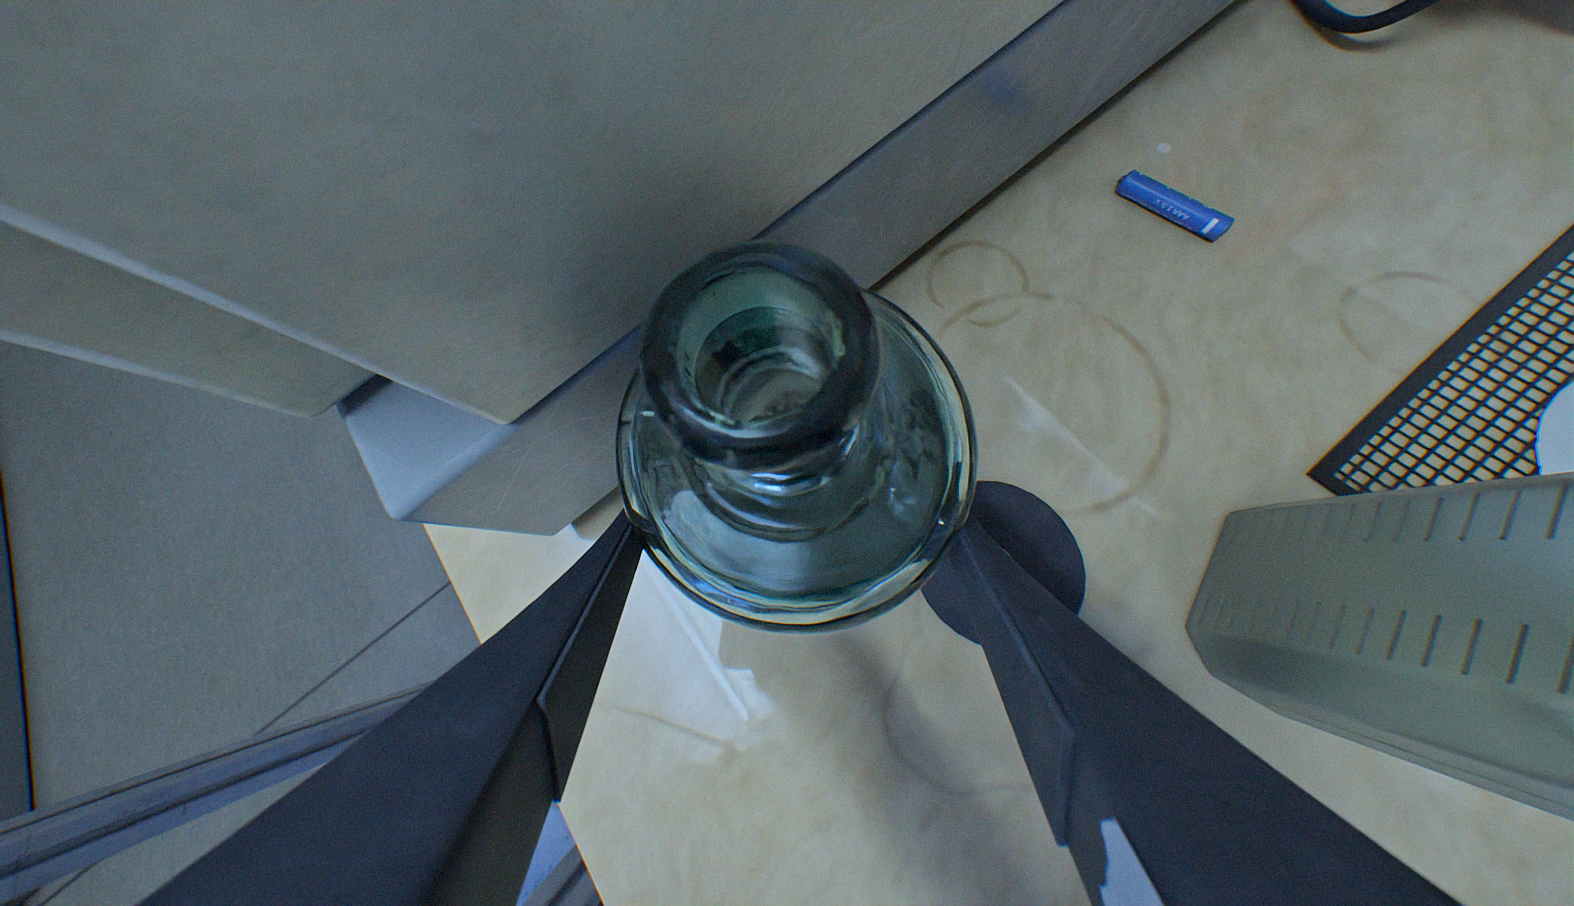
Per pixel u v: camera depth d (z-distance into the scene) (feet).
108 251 0.230
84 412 4.514
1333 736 0.640
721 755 0.727
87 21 0.183
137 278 0.353
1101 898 0.235
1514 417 0.711
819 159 0.499
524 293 0.394
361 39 0.227
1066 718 0.254
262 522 3.930
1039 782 0.279
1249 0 0.960
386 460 0.528
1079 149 0.923
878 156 0.561
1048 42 0.605
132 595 3.912
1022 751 0.299
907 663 0.726
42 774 3.611
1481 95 0.845
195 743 3.507
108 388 4.557
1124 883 0.215
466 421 0.527
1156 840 0.205
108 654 3.799
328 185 0.260
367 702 2.694
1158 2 0.710
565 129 0.316
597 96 0.313
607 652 0.370
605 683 0.778
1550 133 0.812
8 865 1.535
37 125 0.193
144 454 4.287
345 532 3.799
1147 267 0.841
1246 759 0.231
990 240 0.897
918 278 0.896
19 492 4.356
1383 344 0.757
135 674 3.720
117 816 1.714
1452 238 0.787
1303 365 0.764
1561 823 0.598
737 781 0.715
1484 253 0.775
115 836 1.715
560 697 0.297
